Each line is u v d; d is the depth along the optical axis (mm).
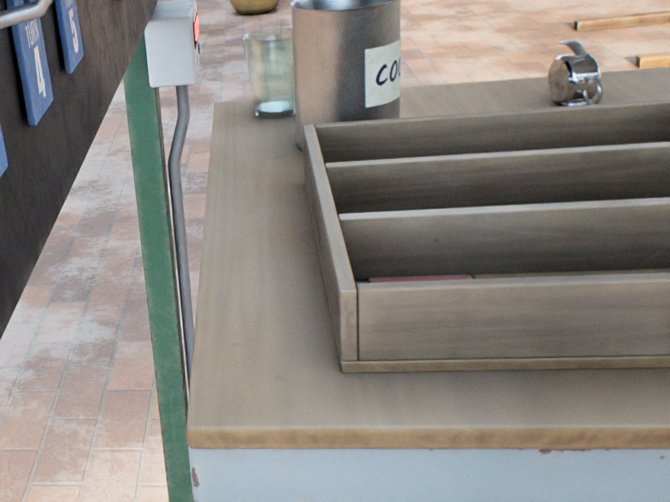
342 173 635
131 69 1120
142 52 1110
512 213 531
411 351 473
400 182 631
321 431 445
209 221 698
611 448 422
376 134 715
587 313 449
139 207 1189
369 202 640
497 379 462
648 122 677
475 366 470
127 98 1135
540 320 454
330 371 488
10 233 390
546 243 534
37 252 435
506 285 451
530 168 612
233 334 537
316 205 613
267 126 900
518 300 452
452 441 434
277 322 543
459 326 463
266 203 717
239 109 967
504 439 429
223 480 471
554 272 530
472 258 546
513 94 895
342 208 645
